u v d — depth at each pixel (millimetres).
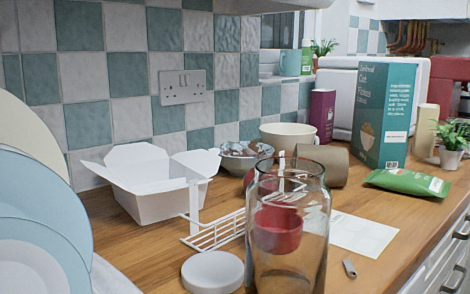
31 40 648
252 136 1148
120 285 433
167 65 871
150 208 614
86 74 736
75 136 744
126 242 567
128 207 660
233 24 999
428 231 605
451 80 1281
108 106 784
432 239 595
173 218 649
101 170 647
